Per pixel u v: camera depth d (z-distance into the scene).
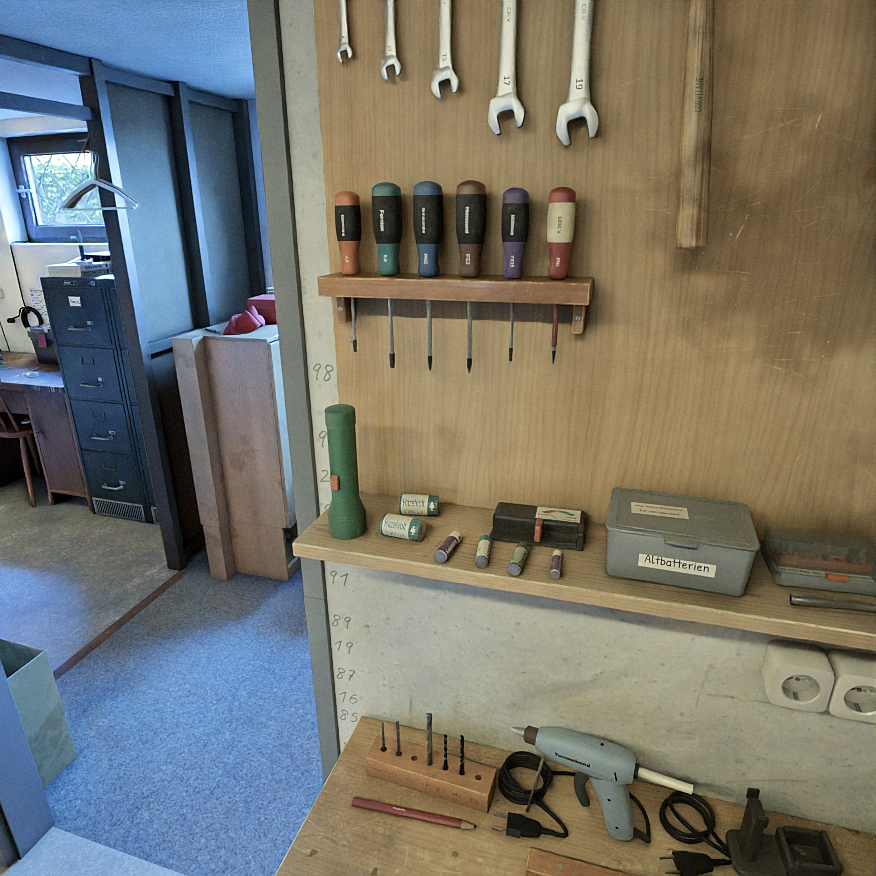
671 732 0.842
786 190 0.577
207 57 2.228
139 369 2.597
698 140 0.534
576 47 0.574
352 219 0.666
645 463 0.707
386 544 0.704
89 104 2.248
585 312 0.663
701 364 0.652
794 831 0.763
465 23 0.609
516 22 0.583
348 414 0.670
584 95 0.584
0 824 1.559
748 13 0.540
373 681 0.975
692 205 0.548
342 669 0.987
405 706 0.973
